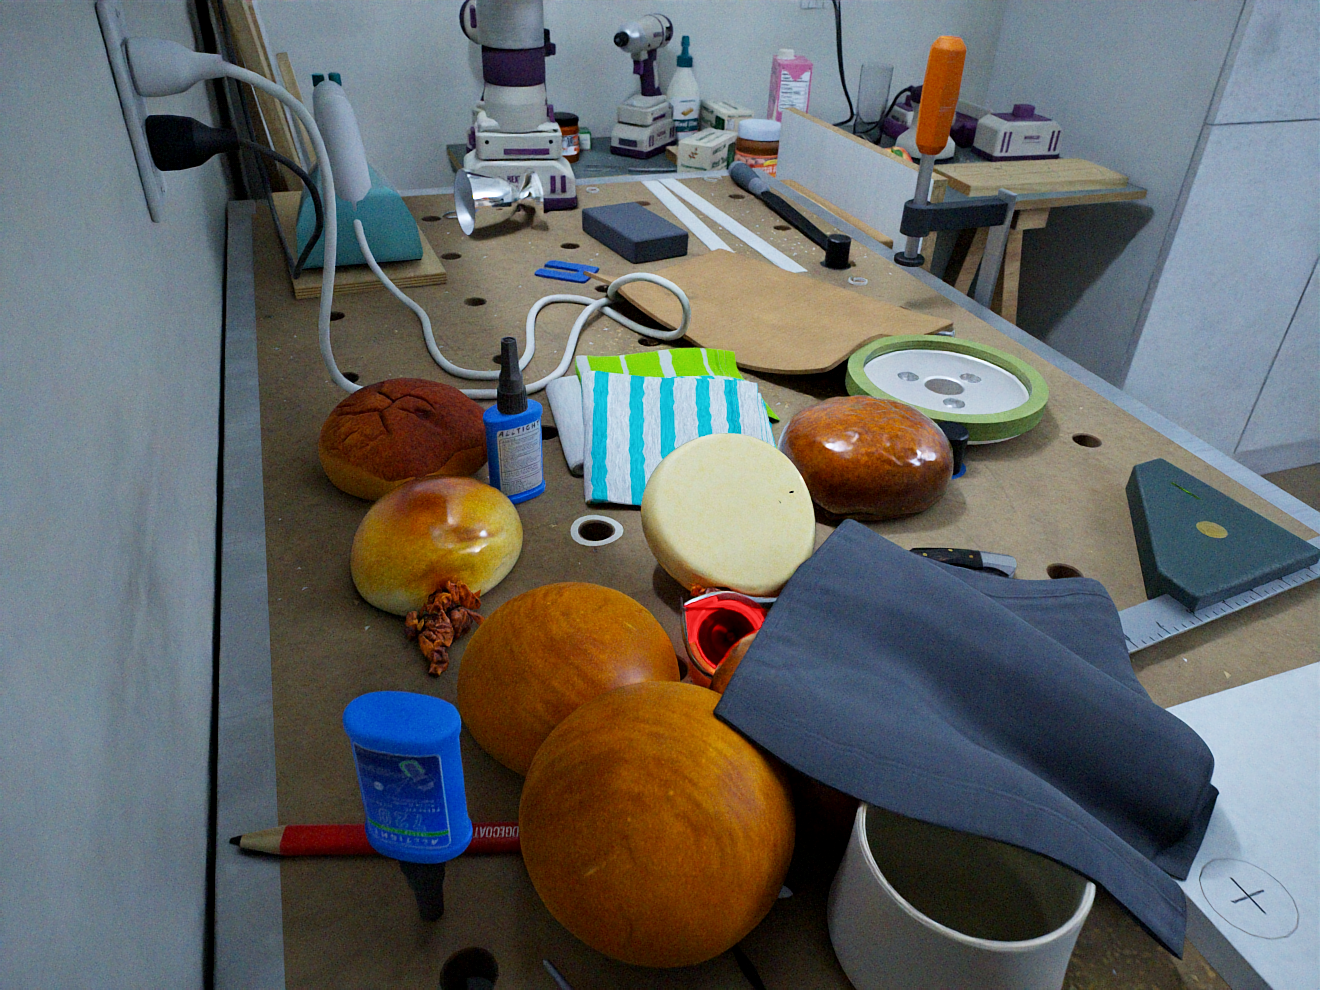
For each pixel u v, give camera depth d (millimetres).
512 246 1016
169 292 566
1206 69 1679
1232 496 651
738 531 519
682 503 522
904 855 384
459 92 1807
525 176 1042
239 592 528
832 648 419
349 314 850
